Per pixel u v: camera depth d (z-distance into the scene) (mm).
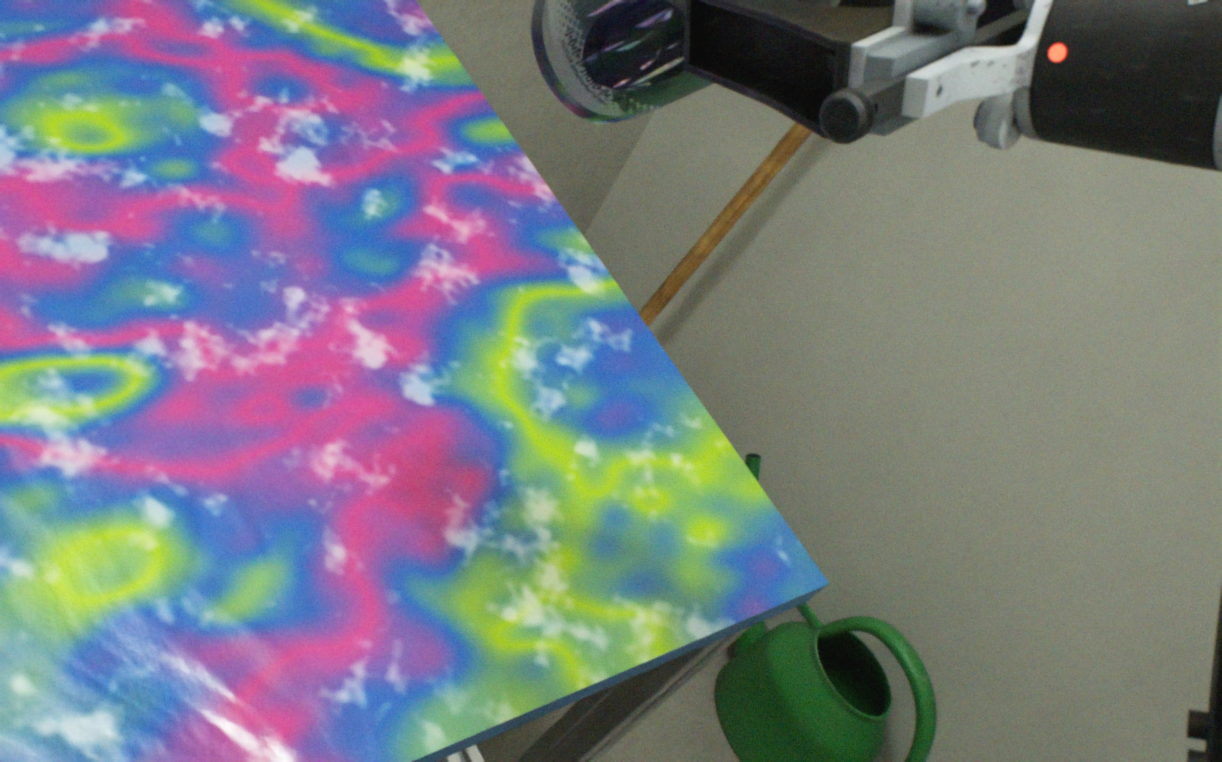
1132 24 289
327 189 875
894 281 1434
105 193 810
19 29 879
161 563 664
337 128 918
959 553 1436
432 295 844
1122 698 1293
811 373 1578
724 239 1664
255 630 657
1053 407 1291
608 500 783
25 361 714
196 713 620
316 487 722
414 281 847
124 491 683
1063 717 1360
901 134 1382
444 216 895
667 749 1590
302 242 837
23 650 613
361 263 842
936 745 1528
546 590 728
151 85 885
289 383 762
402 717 652
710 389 1753
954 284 1364
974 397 1372
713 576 771
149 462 699
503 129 976
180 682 627
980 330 1347
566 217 935
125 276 774
